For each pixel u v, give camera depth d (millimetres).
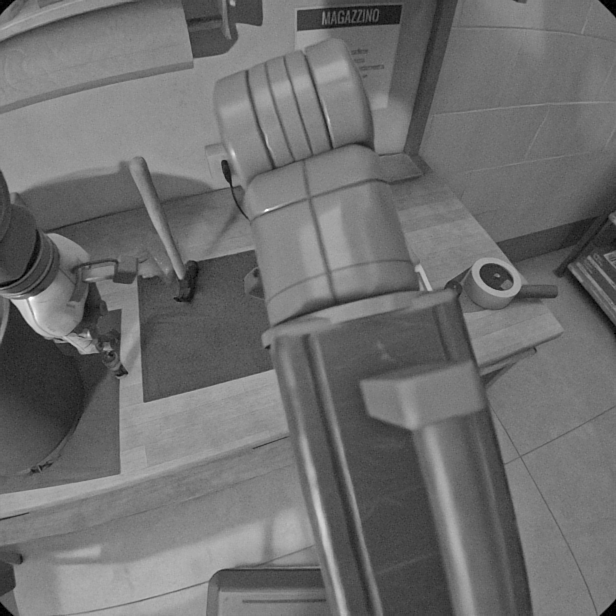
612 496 1342
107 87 693
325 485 112
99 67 540
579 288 1960
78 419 627
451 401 84
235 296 791
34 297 274
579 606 1110
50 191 824
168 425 634
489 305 766
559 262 2067
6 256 219
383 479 115
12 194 782
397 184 1016
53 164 776
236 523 1314
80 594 1144
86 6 398
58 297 286
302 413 116
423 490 115
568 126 1267
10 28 373
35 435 524
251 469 1185
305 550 1267
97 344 365
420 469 117
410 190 1002
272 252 143
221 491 1376
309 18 711
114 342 408
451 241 894
